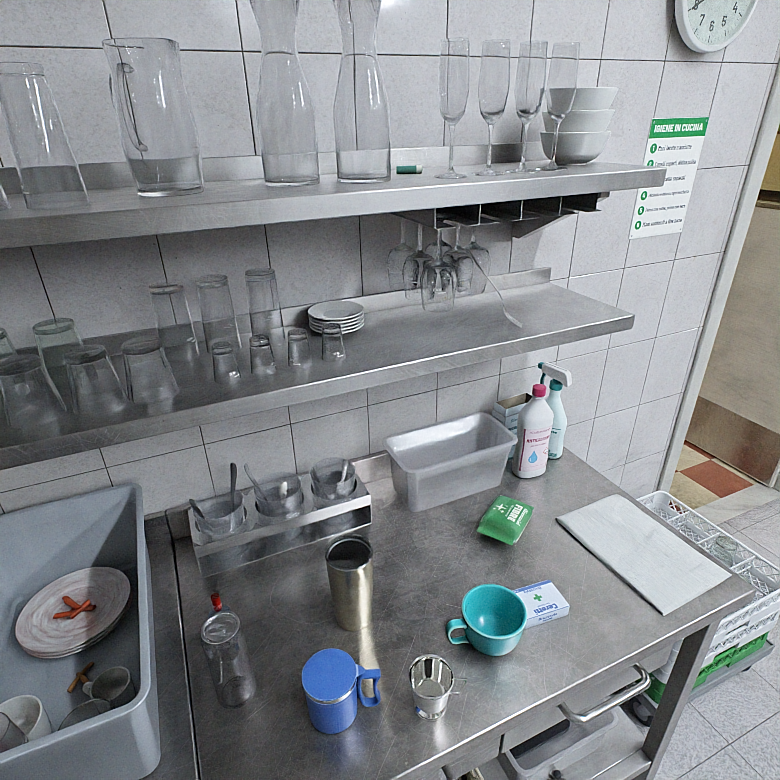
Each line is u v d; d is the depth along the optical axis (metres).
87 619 1.005
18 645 0.983
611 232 1.411
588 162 1.132
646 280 1.548
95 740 0.692
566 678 0.906
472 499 1.333
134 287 0.982
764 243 2.445
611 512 1.268
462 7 1.009
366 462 1.368
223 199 0.726
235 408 0.841
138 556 0.913
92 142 0.861
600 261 1.440
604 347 1.598
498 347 1.017
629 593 1.063
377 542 1.205
